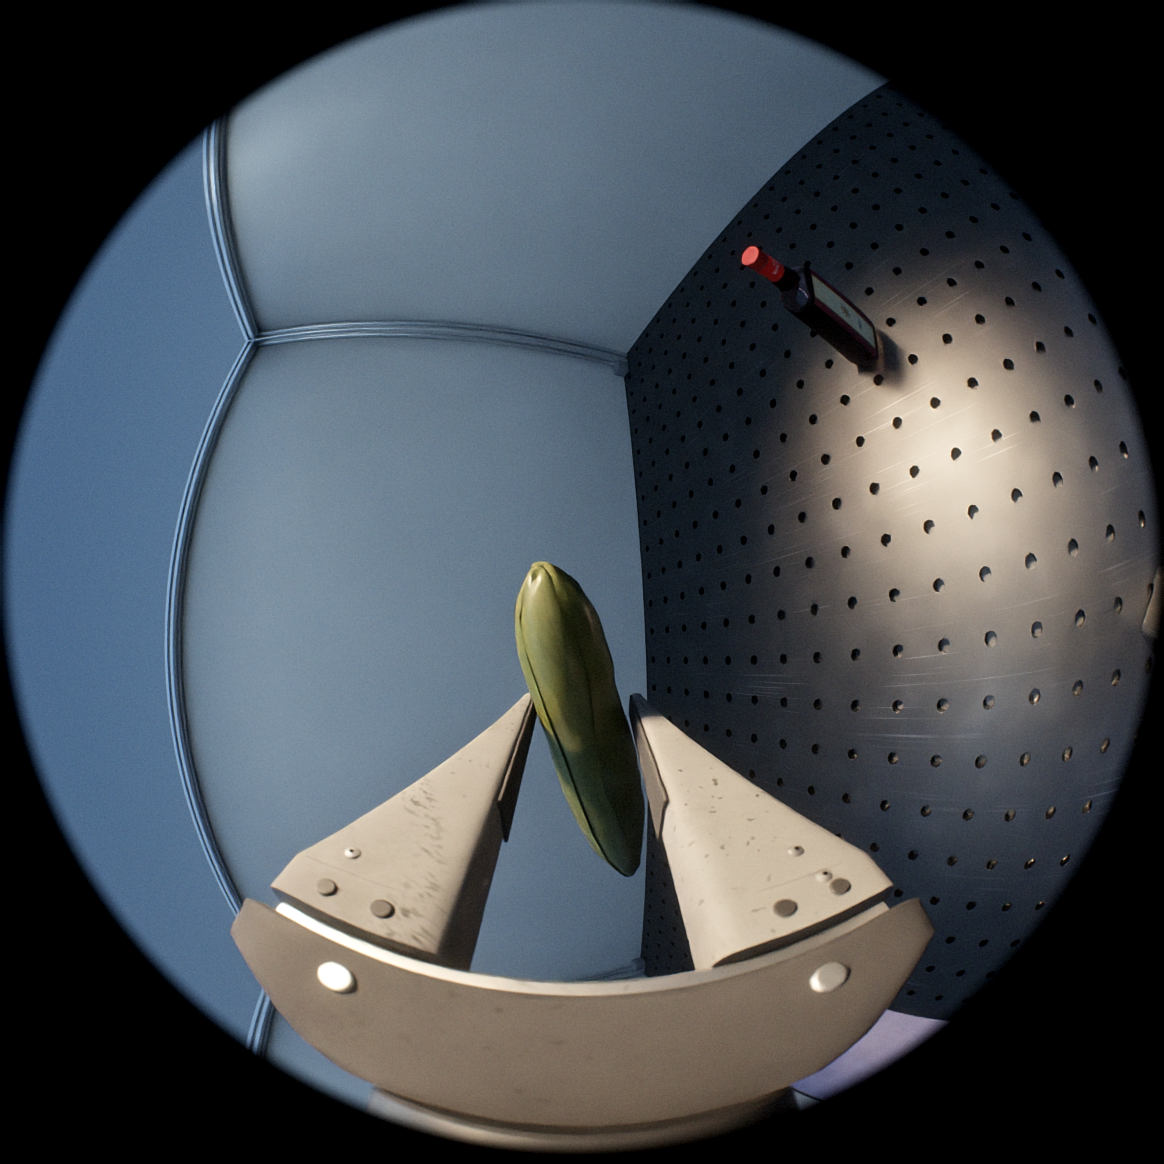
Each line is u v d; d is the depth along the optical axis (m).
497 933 0.458
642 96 0.152
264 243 0.262
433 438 0.616
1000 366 0.106
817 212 0.229
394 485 0.577
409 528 0.575
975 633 0.164
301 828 0.392
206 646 0.393
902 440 0.232
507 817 0.083
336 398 0.558
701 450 0.538
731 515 0.477
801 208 0.249
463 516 0.611
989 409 0.133
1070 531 0.069
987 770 0.119
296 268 0.364
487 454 0.647
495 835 0.072
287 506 0.499
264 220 0.211
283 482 0.500
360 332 0.583
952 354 0.153
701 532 0.540
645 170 0.305
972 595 0.170
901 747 0.215
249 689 0.418
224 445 0.452
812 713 0.328
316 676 0.474
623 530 0.713
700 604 0.537
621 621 0.675
